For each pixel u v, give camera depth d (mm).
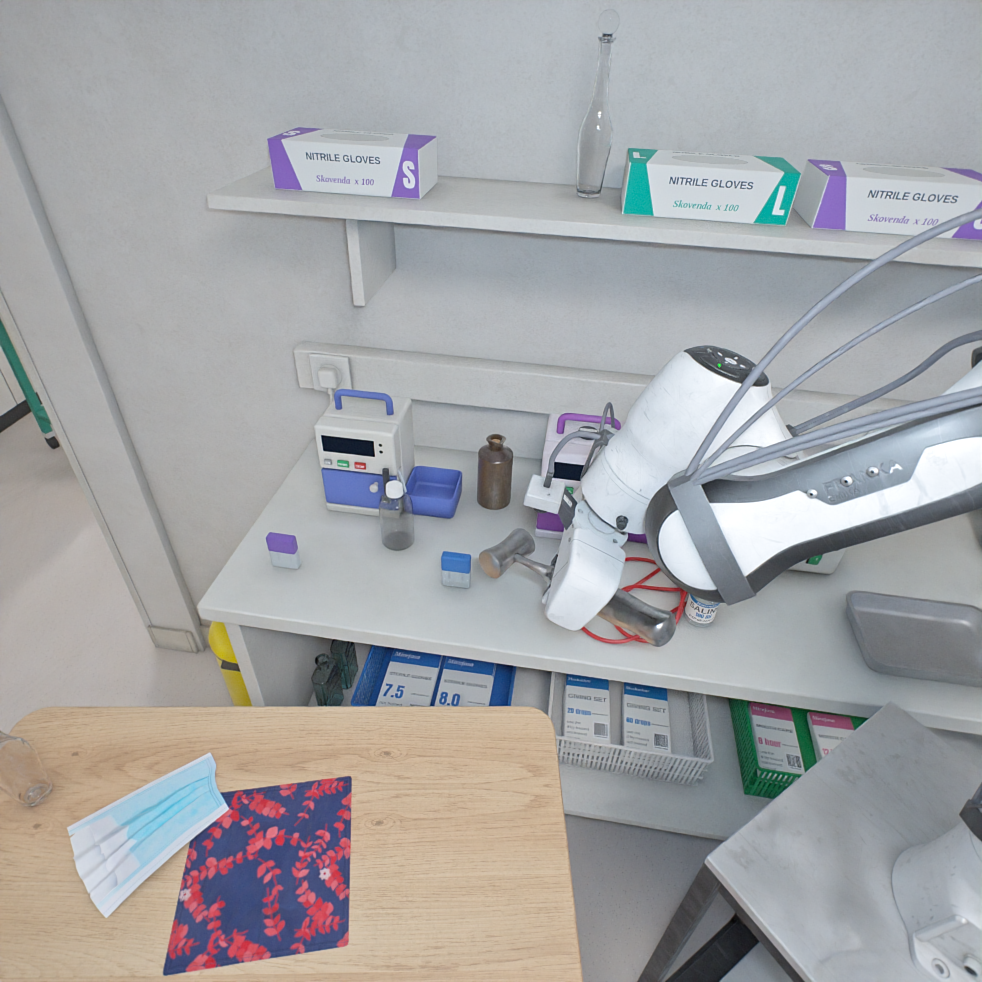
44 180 1217
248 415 1484
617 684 1629
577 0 929
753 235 865
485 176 1092
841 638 1042
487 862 794
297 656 1452
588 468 614
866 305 1124
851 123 967
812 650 1020
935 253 843
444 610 1063
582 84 990
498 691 1601
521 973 704
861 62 922
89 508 2606
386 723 942
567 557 635
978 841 607
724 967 1297
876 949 662
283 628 1052
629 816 1366
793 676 979
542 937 732
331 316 1297
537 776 885
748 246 873
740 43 930
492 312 1239
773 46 926
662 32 936
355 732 929
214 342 1378
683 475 446
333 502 1243
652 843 1628
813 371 397
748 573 434
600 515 592
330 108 1065
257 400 1454
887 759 833
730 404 421
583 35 953
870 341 1161
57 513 2574
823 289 1119
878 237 876
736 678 973
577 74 983
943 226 360
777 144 999
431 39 985
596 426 1167
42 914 734
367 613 1052
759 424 501
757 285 1132
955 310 1106
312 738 919
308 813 834
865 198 869
